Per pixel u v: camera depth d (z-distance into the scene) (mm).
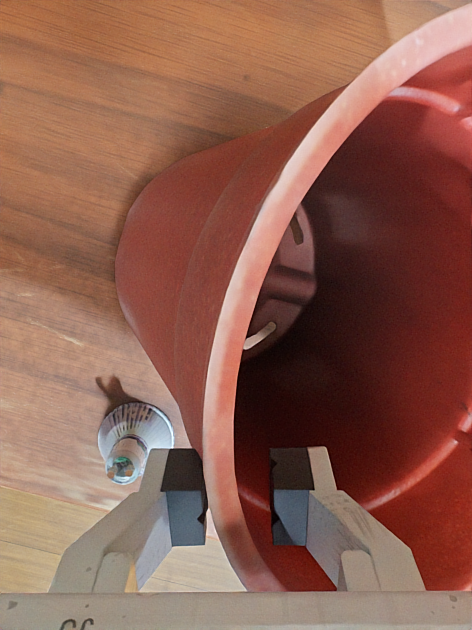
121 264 209
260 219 79
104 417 314
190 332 108
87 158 291
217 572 1199
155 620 71
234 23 283
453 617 71
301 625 70
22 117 287
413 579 85
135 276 181
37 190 293
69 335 306
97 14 281
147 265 166
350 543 96
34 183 292
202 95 288
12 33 281
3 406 311
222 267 97
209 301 100
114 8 280
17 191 293
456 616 71
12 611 73
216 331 82
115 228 297
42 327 304
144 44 284
